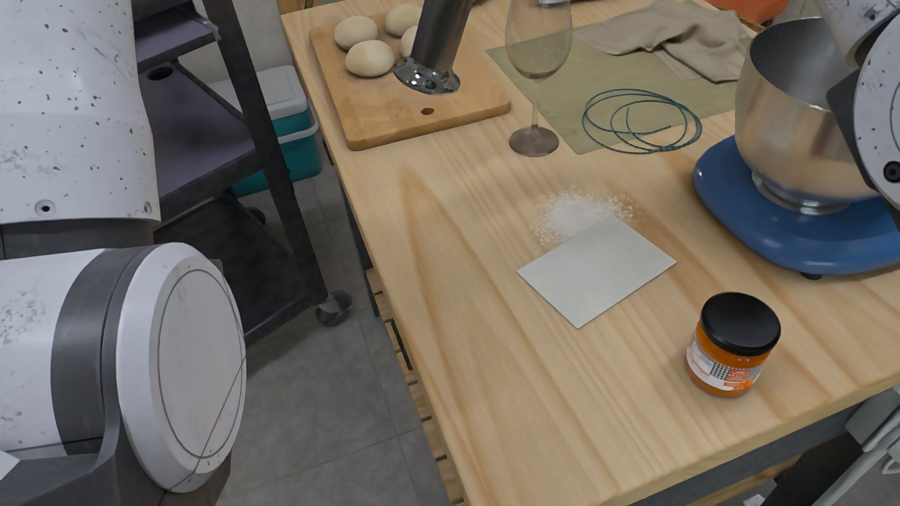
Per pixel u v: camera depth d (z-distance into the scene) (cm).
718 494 113.9
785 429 54.5
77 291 16.3
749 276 64.4
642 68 95.0
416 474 143.5
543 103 90.0
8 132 19.1
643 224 71.0
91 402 15.2
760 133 59.2
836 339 58.1
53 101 19.7
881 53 19.2
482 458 52.4
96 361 15.3
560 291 64.6
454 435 54.1
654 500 66.0
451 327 62.5
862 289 62.1
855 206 65.6
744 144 63.2
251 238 176.7
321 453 148.9
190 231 180.8
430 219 74.2
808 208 65.3
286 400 160.1
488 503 49.7
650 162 78.8
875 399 67.9
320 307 165.8
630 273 65.6
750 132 60.8
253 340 154.1
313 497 141.3
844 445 96.3
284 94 206.3
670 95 89.2
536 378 57.6
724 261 66.1
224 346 20.6
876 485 133.5
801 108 54.1
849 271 61.8
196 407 18.0
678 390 55.6
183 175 122.2
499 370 58.5
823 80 68.7
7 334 15.7
